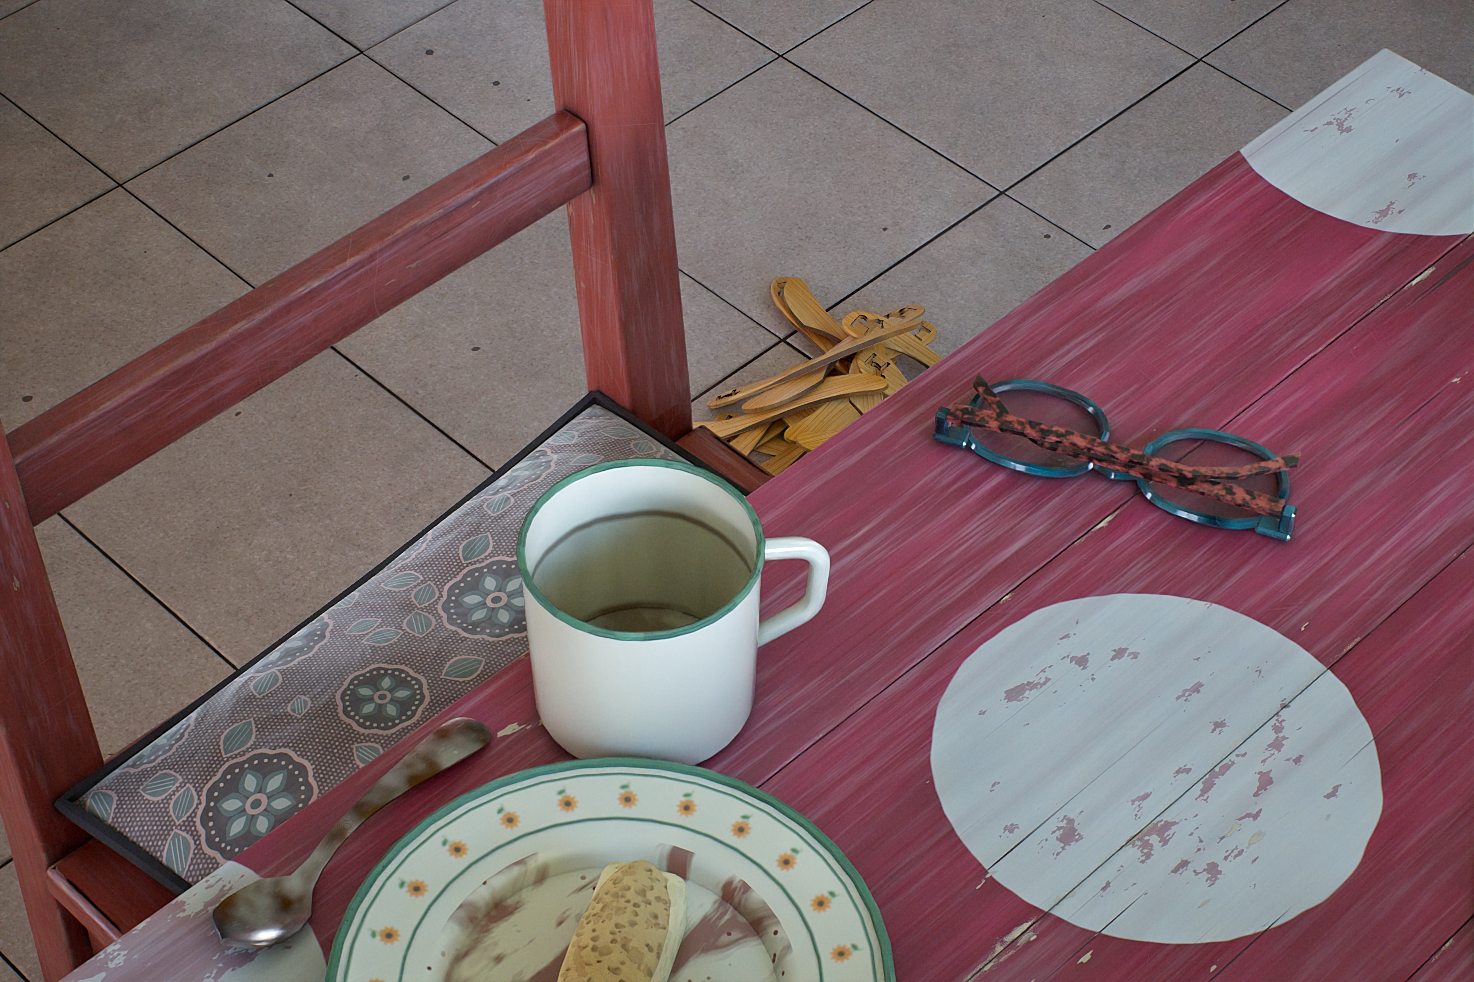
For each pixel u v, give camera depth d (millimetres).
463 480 2212
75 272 2374
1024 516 1161
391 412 2263
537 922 1014
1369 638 1117
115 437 1319
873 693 1097
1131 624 1122
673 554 1098
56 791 1383
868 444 1189
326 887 1032
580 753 1066
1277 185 1305
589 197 1487
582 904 1019
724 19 2618
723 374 2295
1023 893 1033
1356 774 1071
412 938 998
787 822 1030
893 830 1052
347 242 1386
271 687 1397
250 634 2103
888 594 1132
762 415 2221
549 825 1031
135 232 2409
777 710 1090
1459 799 1063
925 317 2343
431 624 1421
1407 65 1366
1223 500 1148
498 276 2374
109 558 2156
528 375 2293
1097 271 1264
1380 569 1143
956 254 2397
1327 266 1267
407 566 1460
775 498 1167
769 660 1108
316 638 1427
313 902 1028
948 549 1148
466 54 2578
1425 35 2607
